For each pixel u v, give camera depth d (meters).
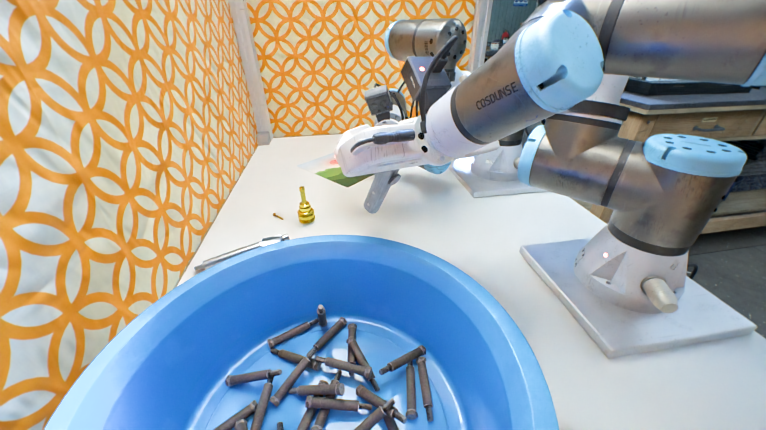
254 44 0.942
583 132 0.382
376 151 0.308
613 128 0.380
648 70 0.230
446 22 0.519
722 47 0.194
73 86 0.315
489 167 0.735
